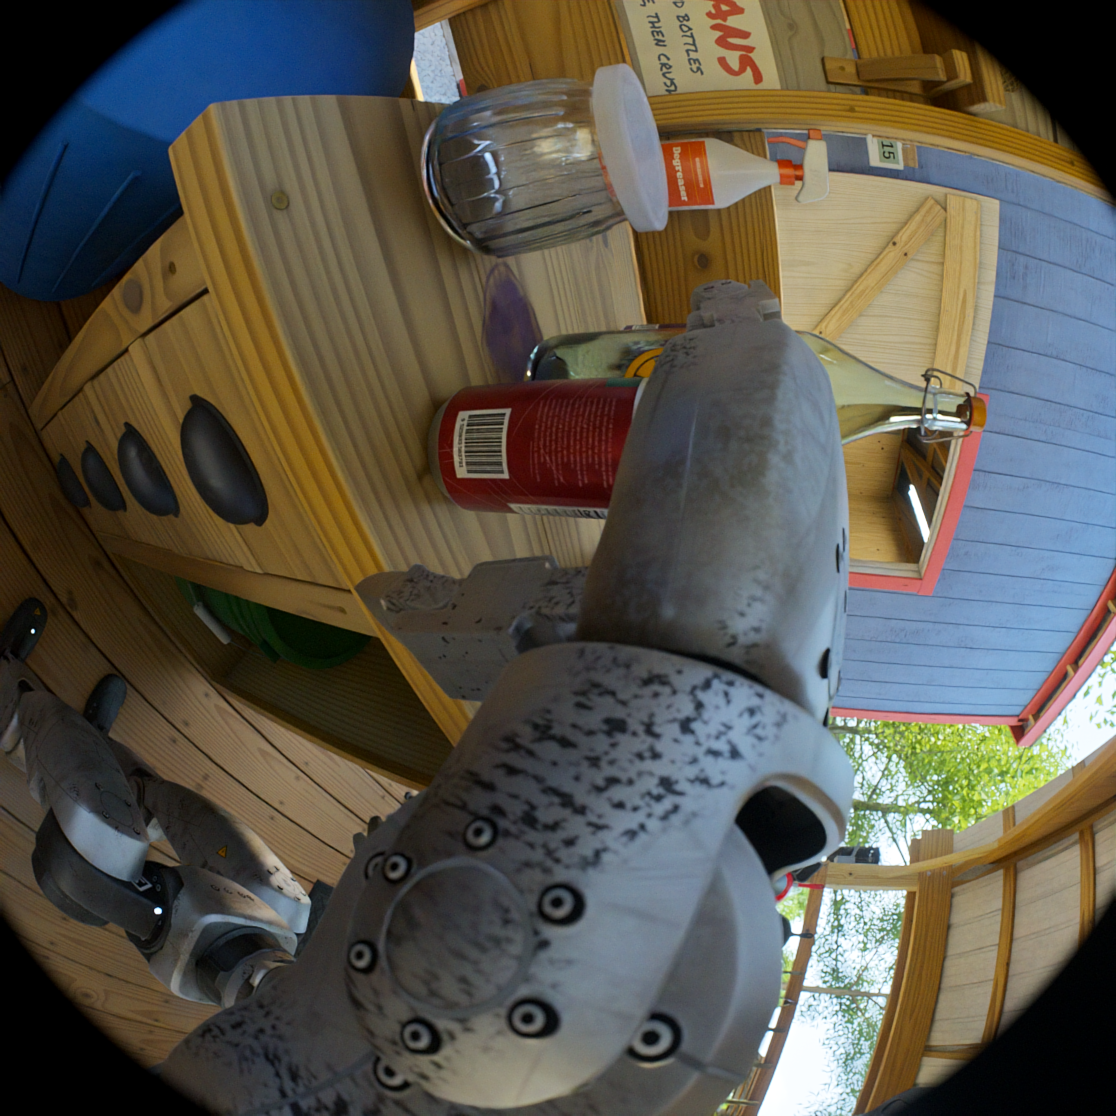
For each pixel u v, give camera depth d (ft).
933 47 0.657
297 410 0.566
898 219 3.637
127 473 0.999
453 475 0.752
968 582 6.546
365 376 0.638
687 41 1.149
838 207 3.883
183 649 2.571
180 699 2.794
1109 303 2.737
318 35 0.823
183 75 0.553
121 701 2.276
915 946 4.899
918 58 0.668
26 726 0.916
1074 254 2.736
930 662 7.951
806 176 1.291
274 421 0.597
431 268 0.727
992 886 5.064
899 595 7.357
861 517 14.396
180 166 0.354
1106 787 2.996
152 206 1.071
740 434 0.223
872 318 4.656
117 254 1.382
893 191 3.427
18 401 1.510
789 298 4.956
